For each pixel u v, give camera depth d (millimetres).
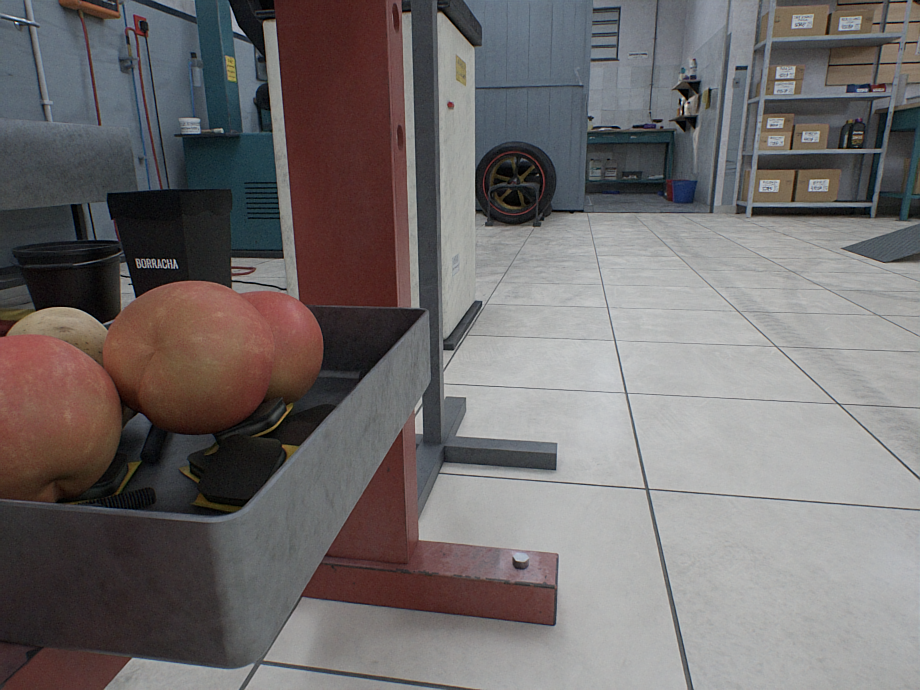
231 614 205
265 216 3210
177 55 3244
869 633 641
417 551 700
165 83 3159
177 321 306
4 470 256
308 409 410
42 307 1778
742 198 5522
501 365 1500
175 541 199
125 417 362
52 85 2482
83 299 1787
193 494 323
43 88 2420
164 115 3161
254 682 589
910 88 5187
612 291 2339
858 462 1003
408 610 681
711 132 6856
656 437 1101
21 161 1978
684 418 1180
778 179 5221
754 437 1097
